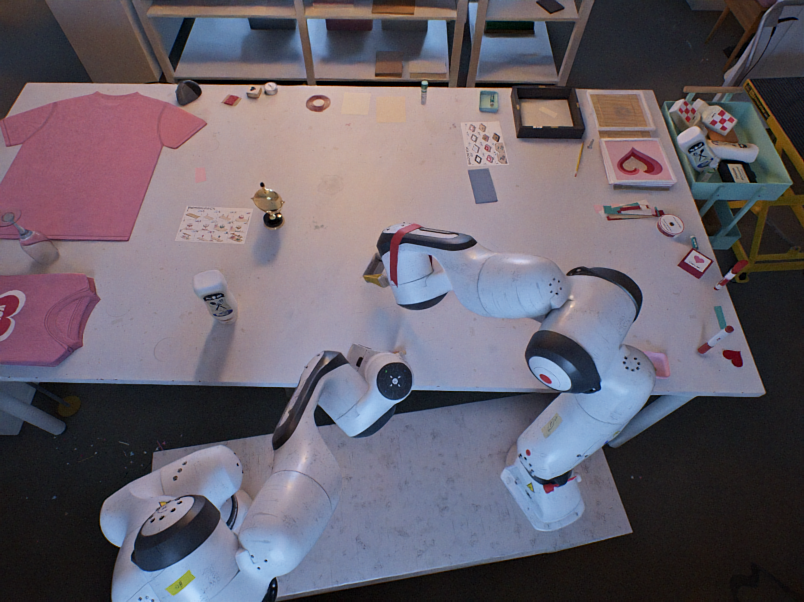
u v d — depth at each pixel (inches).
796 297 92.69
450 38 133.99
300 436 30.65
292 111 72.43
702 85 123.72
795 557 70.92
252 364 52.35
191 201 63.78
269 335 54.06
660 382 51.17
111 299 56.43
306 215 62.54
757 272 95.53
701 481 76.21
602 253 59.42
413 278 39.90
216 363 52.42
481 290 31.82
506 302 30.54
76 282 56.01
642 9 140.65
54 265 58.83
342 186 64.99
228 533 25.84
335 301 56.19
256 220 62.16
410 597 68.63
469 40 133.51
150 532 23.99
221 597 24.36
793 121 80.46
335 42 125.41
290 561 25.38
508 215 62.43
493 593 68.83
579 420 33.62
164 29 121.57
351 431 37.02
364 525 48.01
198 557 23.93
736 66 102.27
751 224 101.46
